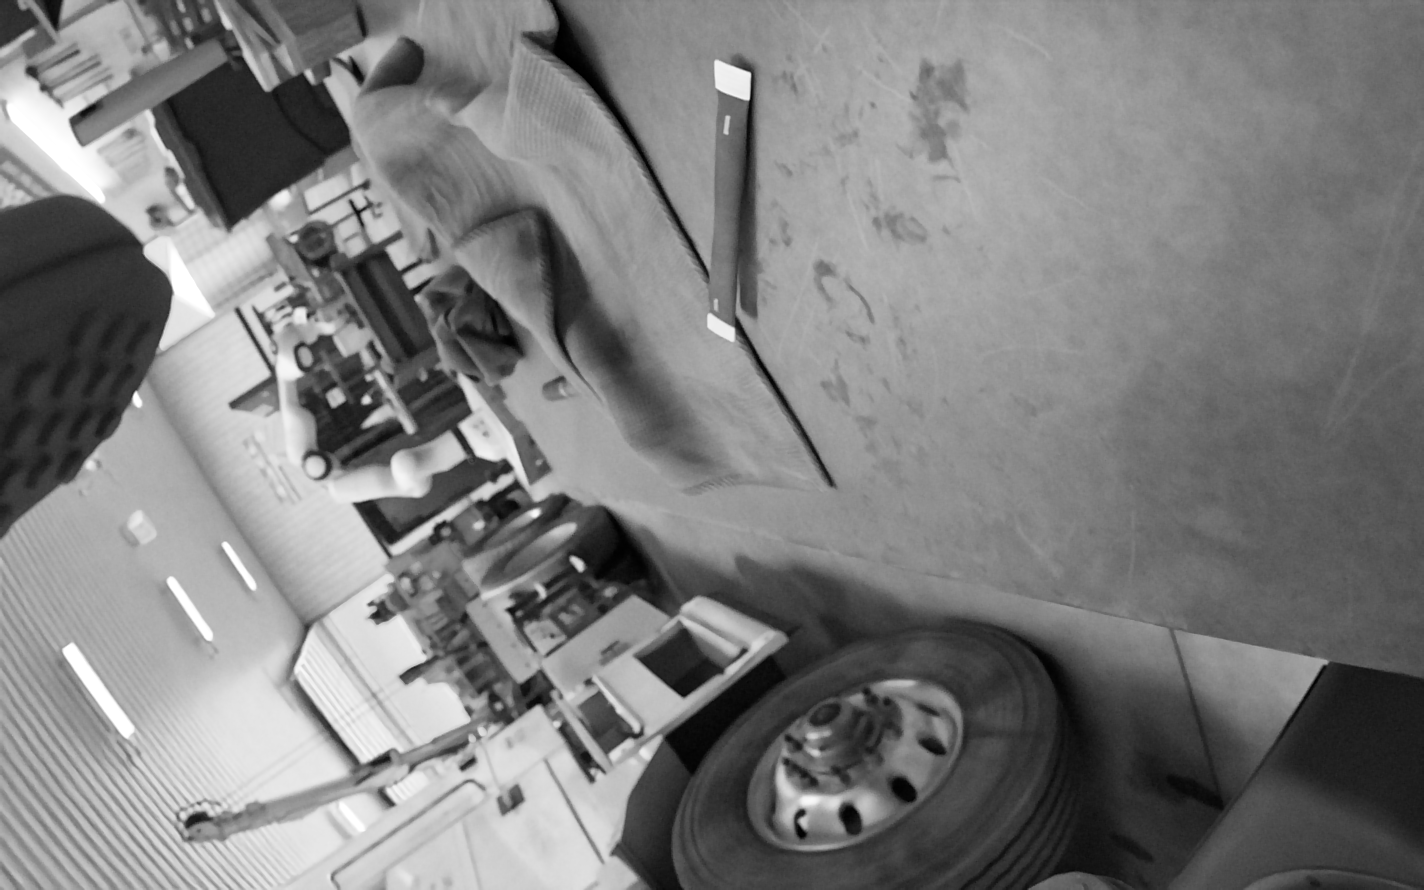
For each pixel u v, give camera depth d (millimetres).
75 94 3202
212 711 10296
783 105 205
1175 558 177
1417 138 84
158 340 52
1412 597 121
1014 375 193
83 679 6905
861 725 1816
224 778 9207
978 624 2112
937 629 2163
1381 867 167
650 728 2355
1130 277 146
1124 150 131
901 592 2408
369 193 6719
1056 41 128
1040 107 141
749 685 2424
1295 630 153
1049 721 1618
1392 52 80
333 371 2915
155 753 7862
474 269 409
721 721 2390
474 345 618
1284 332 122
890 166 186
